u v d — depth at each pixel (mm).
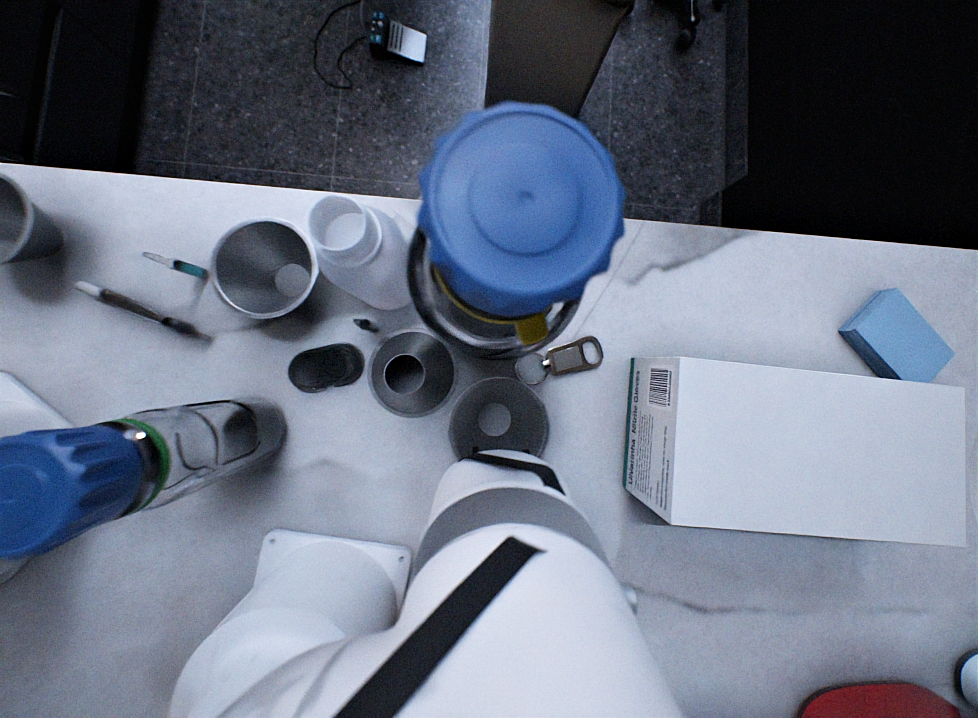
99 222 272
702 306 301
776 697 281
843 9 952
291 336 276
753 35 1268
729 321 302
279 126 1251
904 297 298
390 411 275
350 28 1295
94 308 268
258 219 242
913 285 316
